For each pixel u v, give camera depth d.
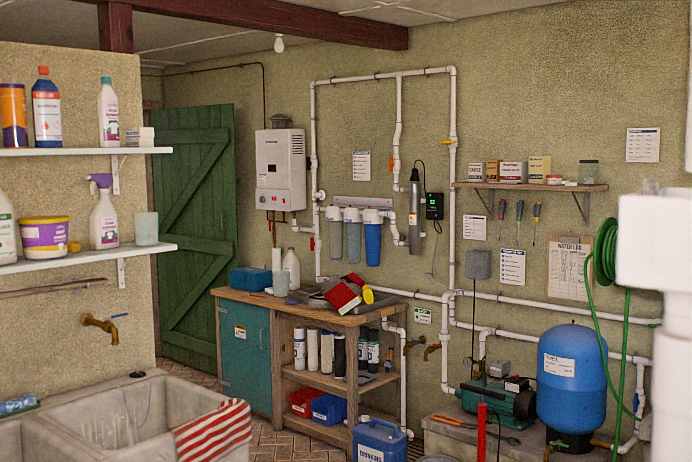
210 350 4.925
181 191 5.003
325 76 4.087
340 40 3.304
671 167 2.800
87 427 2.257
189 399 2.366
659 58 2.790
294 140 4.181
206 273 4.858
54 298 2.285
